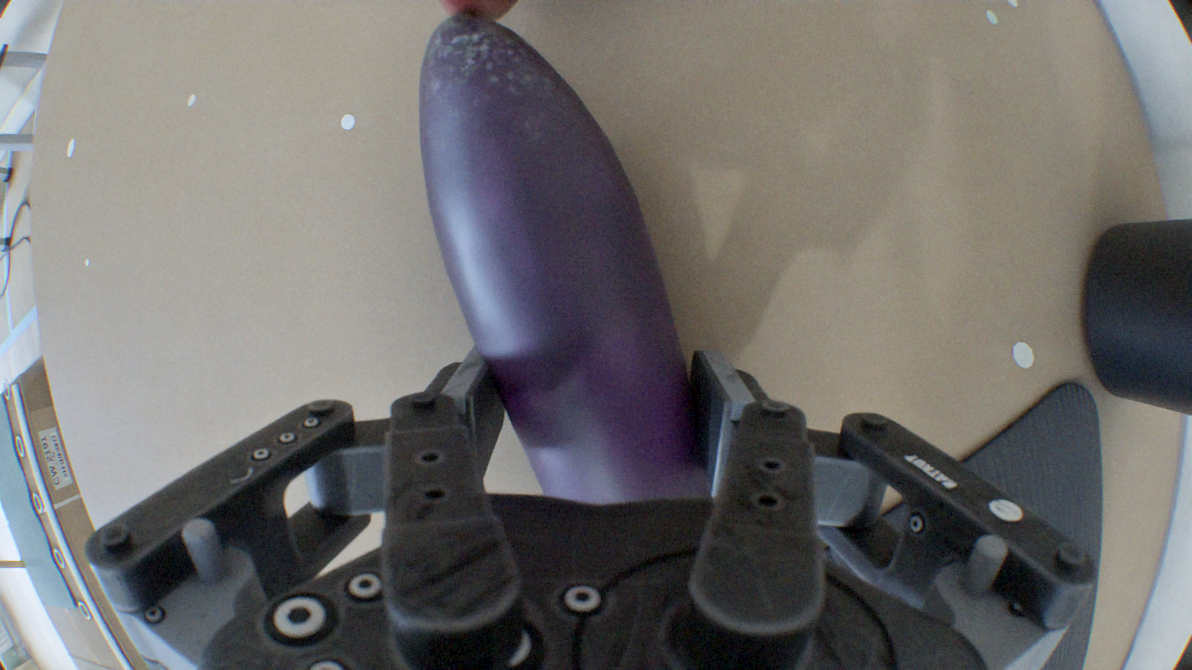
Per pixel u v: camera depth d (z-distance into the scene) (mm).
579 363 110
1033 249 146
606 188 110
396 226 151
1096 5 141
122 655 745
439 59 98
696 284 151
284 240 152
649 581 54
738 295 151
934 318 150
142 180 151
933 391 152
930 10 140
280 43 146
